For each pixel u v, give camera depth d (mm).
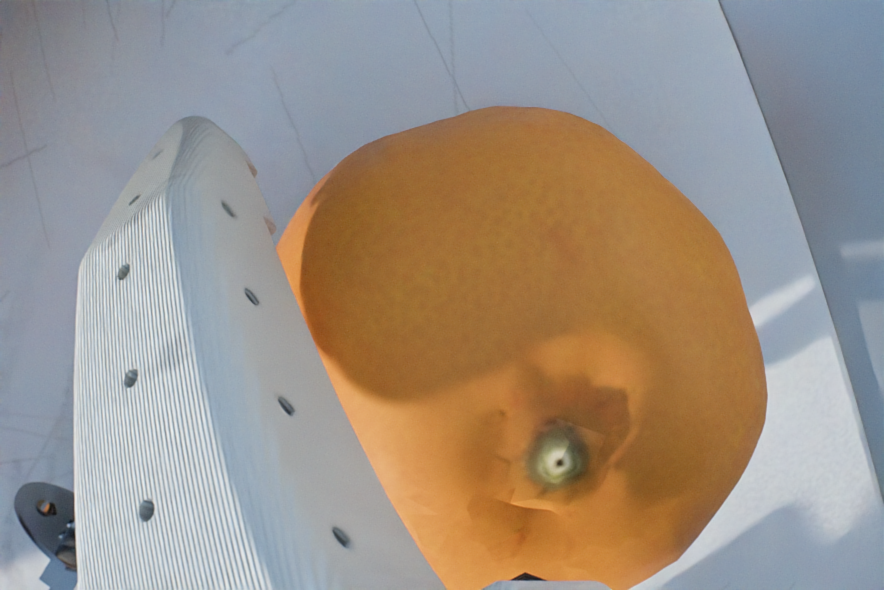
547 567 65
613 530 65
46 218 97
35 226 97
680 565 127
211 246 52
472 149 70
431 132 75
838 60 113
